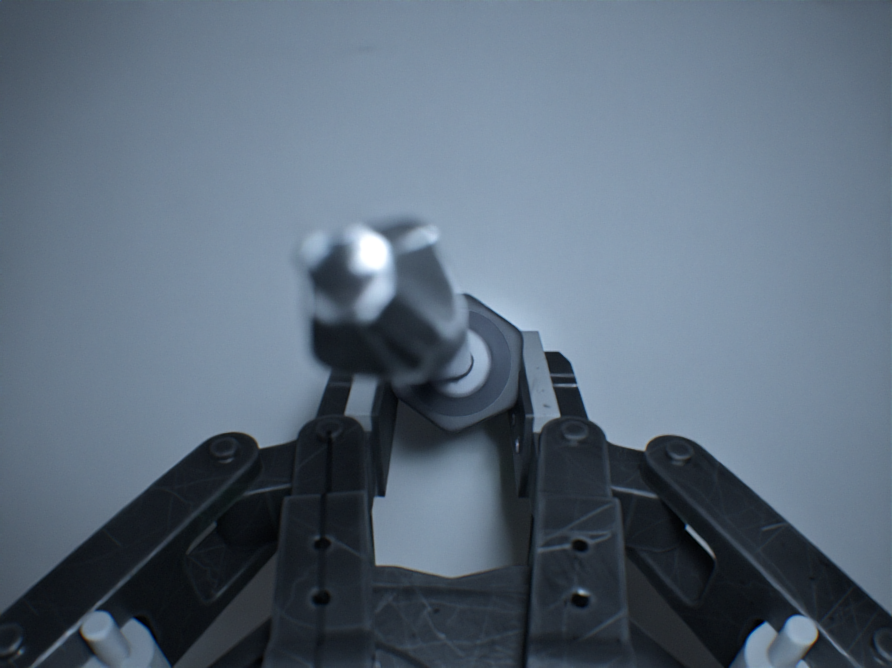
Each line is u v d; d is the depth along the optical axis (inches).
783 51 8.77
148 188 9.15
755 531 3.16
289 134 9.08
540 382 4.70
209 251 9.01
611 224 8.72
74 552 2.98
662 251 8.65
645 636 2.69
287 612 2.55
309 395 8.78
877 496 8.19
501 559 8.47
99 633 2.52
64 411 8.97
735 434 8.41
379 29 9.13
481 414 4.84
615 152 8.79
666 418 8.49
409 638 2.69
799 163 8.63
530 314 8.69
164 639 3.20
